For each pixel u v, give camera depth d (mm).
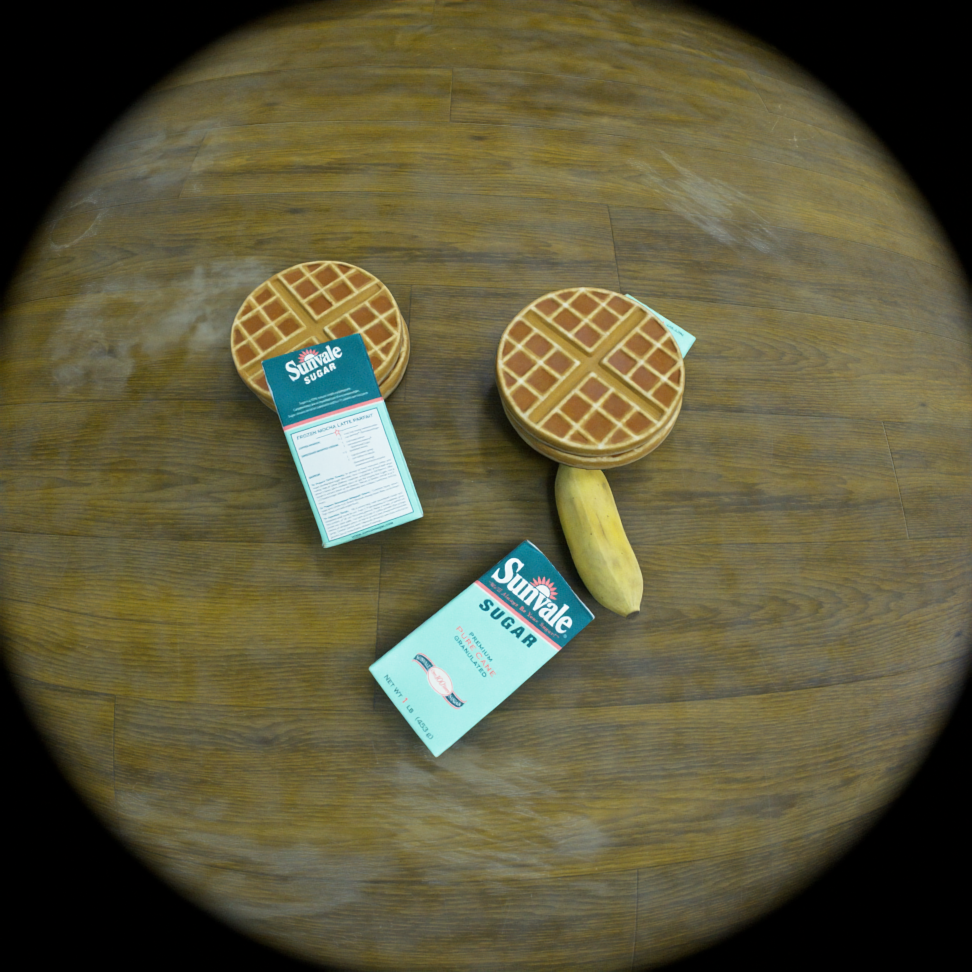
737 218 586
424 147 580
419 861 355
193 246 511
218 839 345
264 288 458
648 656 418
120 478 428
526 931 342
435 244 532
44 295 481
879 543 467
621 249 551
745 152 632
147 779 353
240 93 600
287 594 411
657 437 408
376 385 397
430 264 523
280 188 544
